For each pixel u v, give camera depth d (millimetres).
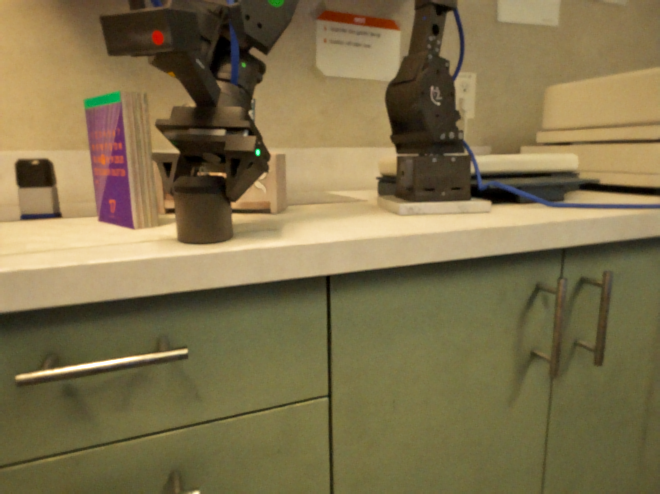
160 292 428
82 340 434
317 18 1046
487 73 1241
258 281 462
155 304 453
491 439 660
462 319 600
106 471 465
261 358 505
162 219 652
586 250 662
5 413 421
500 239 567
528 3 1247
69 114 903
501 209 712
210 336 479
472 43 1207
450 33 1178
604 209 694
